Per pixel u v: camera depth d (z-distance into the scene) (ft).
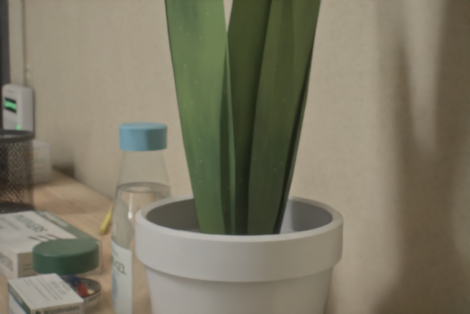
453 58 1.576
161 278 1.406
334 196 1.956
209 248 1.327
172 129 2.788
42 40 4.184
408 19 1.685
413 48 1.676
